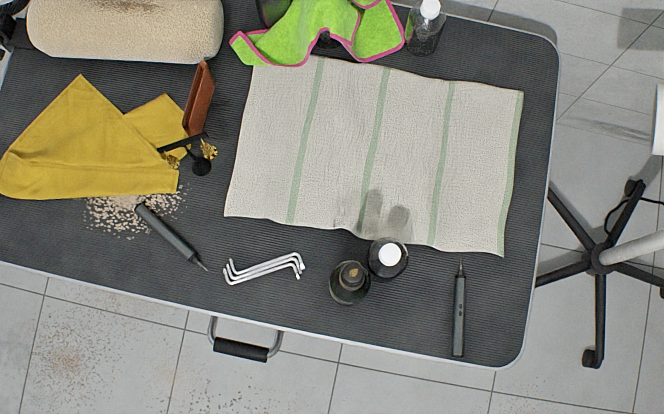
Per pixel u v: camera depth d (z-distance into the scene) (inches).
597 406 63.07
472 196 42.02
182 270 41.27
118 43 40.07
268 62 42.49
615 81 55.85
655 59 50.18
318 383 63.65
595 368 62.58
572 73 56.52
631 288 65.33
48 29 39.64
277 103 43.18
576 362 63.94
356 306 40.86
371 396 63.41
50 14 39.32
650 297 65.14
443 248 41.19
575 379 63.61
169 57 40.95
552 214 66.81
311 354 64.19
